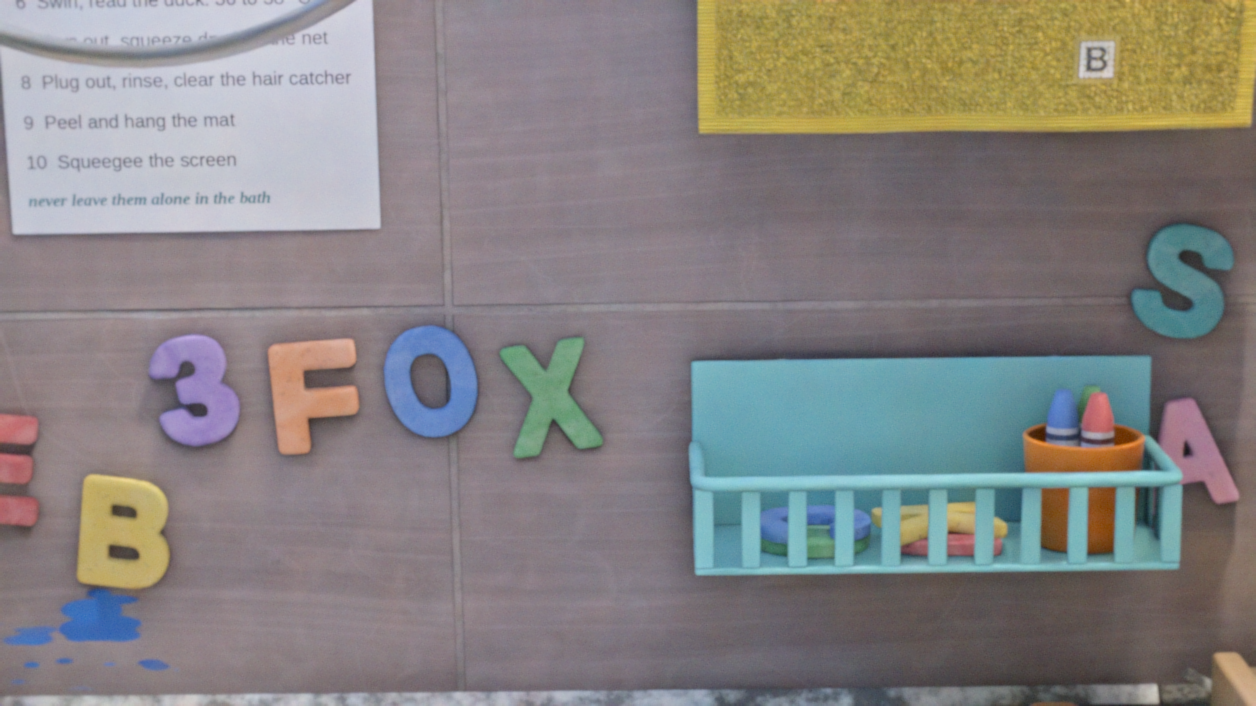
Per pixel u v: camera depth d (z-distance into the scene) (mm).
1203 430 1298
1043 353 1299
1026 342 1298
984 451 1294
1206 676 1336
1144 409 1288
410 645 1339
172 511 1325
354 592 1333
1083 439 1238
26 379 1310
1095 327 1295
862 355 1300
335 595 1333
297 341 1303
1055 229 1284
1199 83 1197
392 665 1342
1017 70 1194
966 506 1277
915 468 1297
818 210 1284
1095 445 1233
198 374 1299
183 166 1282
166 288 1298
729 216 1285
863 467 1297
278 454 1317
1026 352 1299
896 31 1192
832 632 1334
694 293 1295
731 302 1296
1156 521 1262
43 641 1341
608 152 1279
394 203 1287
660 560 1326
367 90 1272
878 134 1275
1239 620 1329
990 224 1284
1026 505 1213
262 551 1329
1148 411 1288
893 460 1296
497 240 1290
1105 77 1192
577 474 1317
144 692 1347
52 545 1330
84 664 1344
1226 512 1316
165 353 1297
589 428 1303
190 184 1284
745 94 1198
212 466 1319
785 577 1328
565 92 1273
